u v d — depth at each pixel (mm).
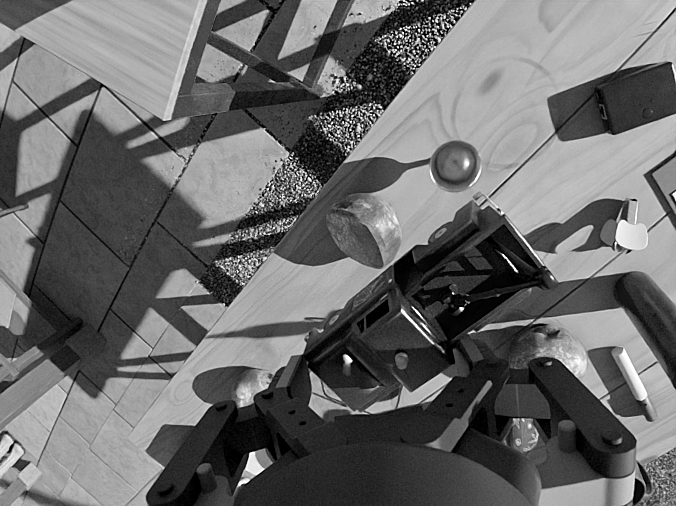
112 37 523
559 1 380
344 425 129
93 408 2233
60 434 2497
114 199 1603
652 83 363
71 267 1829
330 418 676
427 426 106
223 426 140
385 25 1107
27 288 2002
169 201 1528
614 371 508
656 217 427
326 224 545
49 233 1791
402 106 463
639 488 469
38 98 1529
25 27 556
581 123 417
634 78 367
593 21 377
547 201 457
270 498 69
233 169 1403
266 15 1181
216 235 1526
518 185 459
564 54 397
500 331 533
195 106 605
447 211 493
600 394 525
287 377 174
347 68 1179
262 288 614
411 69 1133
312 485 66
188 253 1595
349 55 1163
